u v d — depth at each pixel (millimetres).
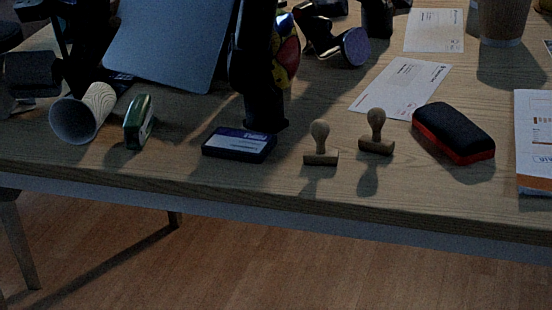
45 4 1069
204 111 1253
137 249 2155
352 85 1298
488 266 1995
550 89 1239
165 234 2206
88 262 2119
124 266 2094
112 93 1245
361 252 2078
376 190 1028
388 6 1438
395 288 1947
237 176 1080
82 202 2374
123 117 1254
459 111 1197
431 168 1065
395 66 1347
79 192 1229
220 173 1089
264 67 1109
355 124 1184
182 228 2225
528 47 1381
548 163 1039
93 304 1971
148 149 1160
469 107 1206
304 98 1269
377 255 2063
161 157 1138
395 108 1216
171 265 2084
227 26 1274
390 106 1223
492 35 1378
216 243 2154
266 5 1065
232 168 1099
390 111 1209
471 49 1390
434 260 2030
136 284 2027
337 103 1246
